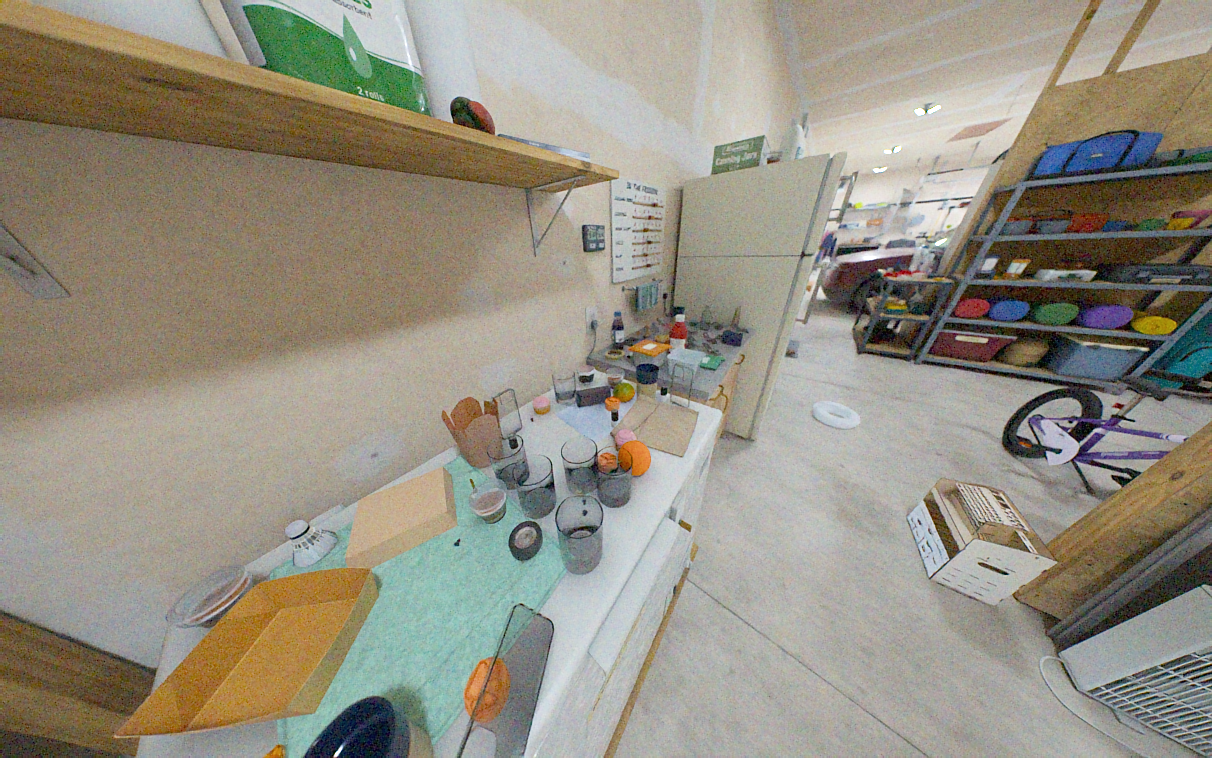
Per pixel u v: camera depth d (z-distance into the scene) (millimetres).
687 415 823
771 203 1352
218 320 456
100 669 430
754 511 1472
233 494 520
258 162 447
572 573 447
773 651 976
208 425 476
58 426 375
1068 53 2090
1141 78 1965
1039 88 3809
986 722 815
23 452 361
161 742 309
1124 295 2314
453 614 403
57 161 334
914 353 3049
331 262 544
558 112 859
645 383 873
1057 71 2141
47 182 332
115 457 414
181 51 243
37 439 366
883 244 9638
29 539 379
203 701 331
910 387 2527
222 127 355
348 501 676
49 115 307
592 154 1016
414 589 436
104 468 410
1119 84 2017
